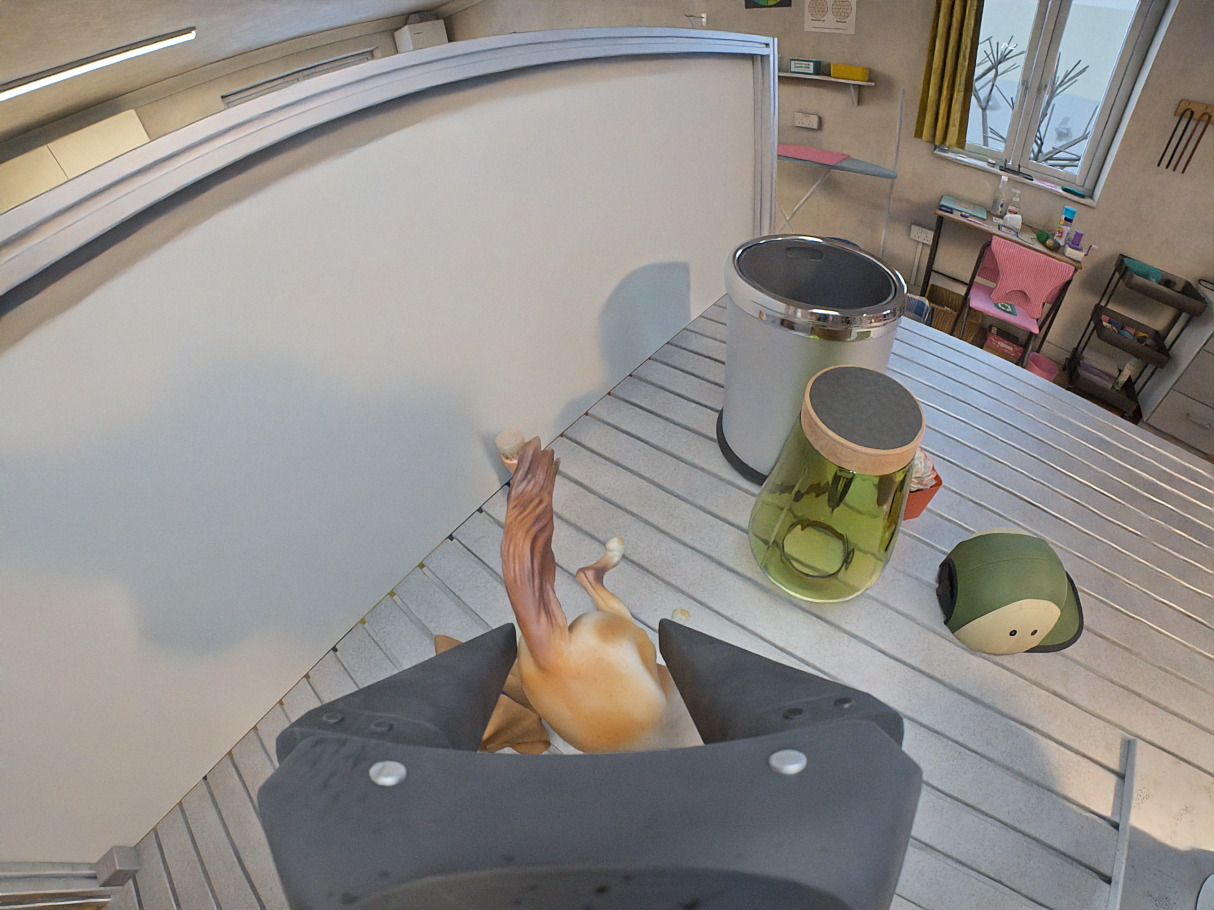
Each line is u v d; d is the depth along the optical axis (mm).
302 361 393
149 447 287
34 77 928
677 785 56
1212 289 1109
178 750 369
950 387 766
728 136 783
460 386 577
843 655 484
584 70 476
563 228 592
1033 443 647
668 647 164
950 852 302
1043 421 678
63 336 200
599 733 158
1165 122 994
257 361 353
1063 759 326
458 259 491
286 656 487
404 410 522
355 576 549
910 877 297
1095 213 1433
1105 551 481
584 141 541
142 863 314
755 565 584
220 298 299
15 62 792
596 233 644
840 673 470
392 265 429
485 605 586
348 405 458
